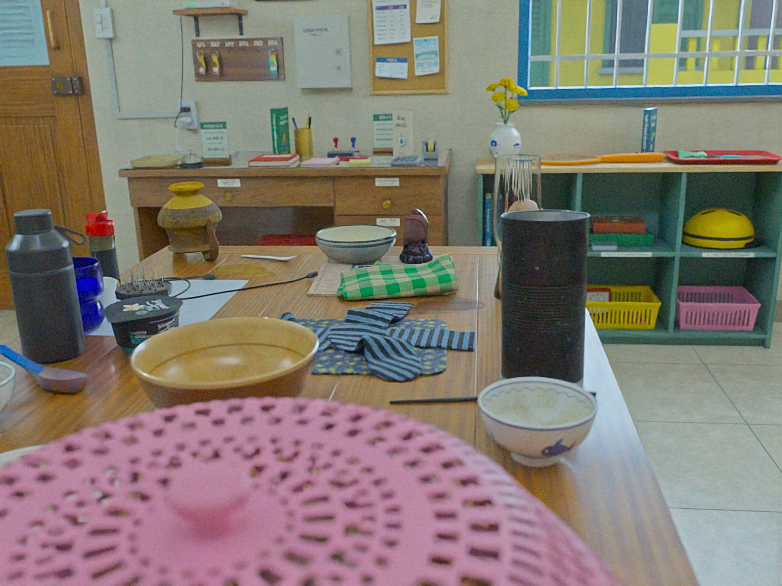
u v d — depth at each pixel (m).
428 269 1.351
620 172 3.203
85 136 3.431
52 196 3.539
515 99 3.186
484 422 0.745
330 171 2.781
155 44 3.282
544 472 0.737
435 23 3.124
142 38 3.280
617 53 3.132
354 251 1.447
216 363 0.923
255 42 3.219
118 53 3.310
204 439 0.464
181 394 0.754
